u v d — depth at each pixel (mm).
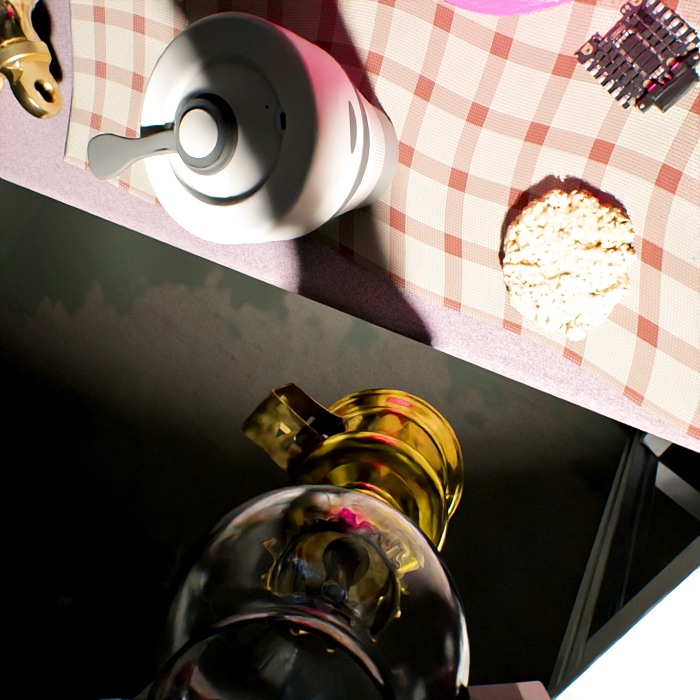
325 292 403
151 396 1667
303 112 260
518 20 332
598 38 315
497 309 357
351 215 387
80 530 1857
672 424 327
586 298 326
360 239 387
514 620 1325
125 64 444
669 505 1166
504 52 337
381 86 368
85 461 1808
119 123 454
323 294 405
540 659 1312
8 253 1823
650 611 457
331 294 402
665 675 459
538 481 1263
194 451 1631
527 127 337
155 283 1608
